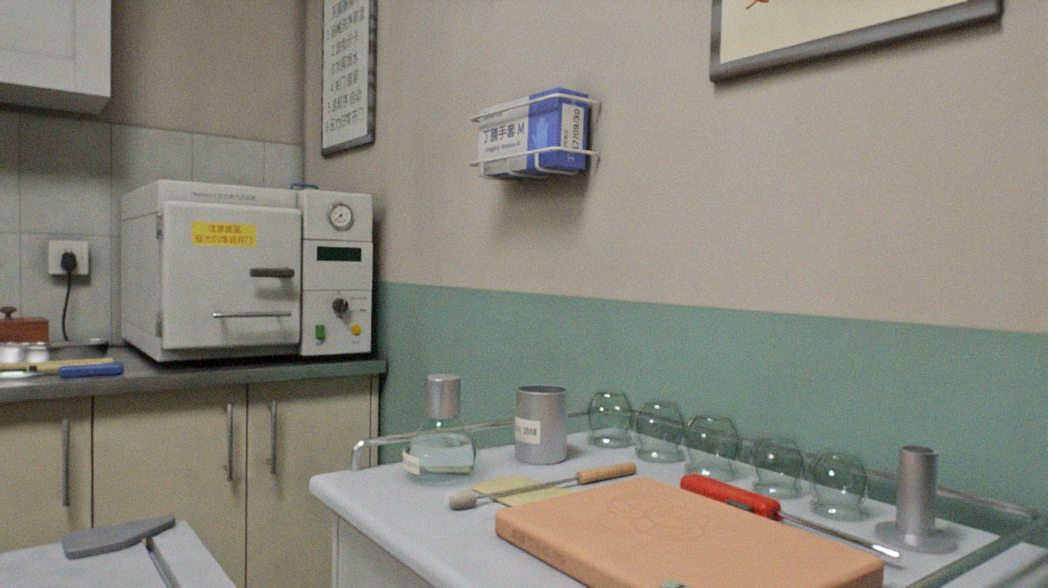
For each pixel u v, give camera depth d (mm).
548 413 845
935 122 733
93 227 1892
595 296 1148
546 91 1125
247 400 1589
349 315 1698
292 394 1644
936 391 732
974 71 704
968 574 568
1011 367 678
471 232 1444
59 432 1375
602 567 514
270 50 2150
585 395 1166
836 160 819
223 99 2078
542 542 568
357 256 1702
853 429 803
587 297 1164
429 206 1582
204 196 1536
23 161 1794
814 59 834
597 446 941
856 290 801
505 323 1347
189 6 2012
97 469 1417
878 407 780
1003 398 684
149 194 1565
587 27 1159
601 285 1137
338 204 1665
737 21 908
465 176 1461
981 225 700
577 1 1179
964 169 712
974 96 704
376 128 1797
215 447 1548
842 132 813
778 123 879
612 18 1113
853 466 755
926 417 740
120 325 1941
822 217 834
